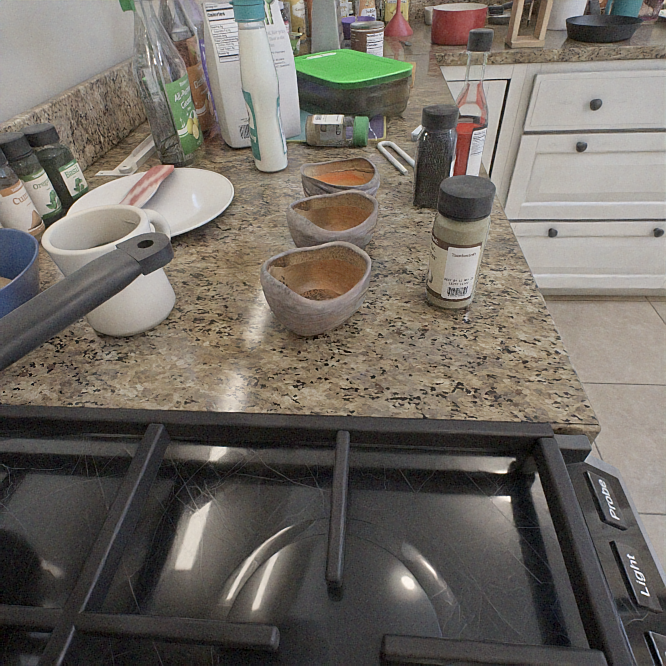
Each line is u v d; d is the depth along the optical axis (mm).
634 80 1211
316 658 199
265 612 215
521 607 230
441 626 225
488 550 252
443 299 391
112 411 289
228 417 281
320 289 407
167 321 408
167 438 285
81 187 592
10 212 488
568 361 349
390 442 277
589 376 1508
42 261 498
